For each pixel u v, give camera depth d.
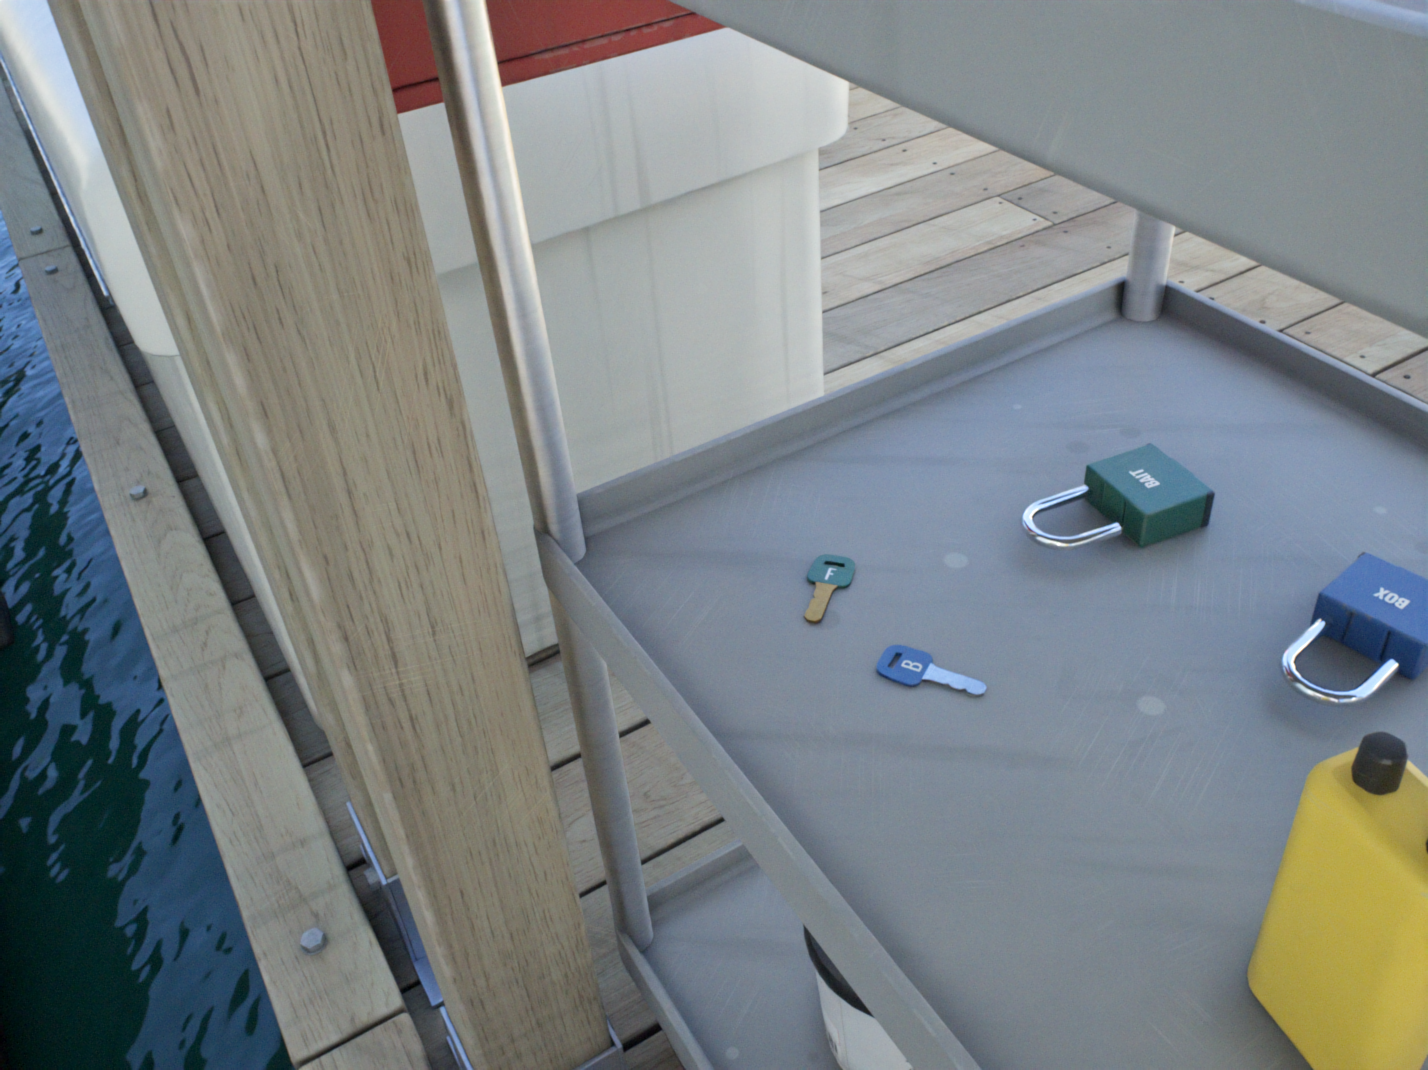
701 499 0.710
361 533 0.565
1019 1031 0.451
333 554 0.563
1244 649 0.588
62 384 1.723
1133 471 0.664
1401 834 0.368
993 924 0.485
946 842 0.516
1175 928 0.478
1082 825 0.518
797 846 0.493
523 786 0.701
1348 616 0.576
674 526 0.692
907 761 0.550
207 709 1.210
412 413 0.548
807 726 0.570
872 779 0.544
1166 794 0.527
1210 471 0.695
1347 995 0.398
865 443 0.741
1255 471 0.692
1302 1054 0.432
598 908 1.093
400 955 1.073
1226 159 0.193
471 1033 0.790
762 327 1.244
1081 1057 0.442
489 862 0.718
